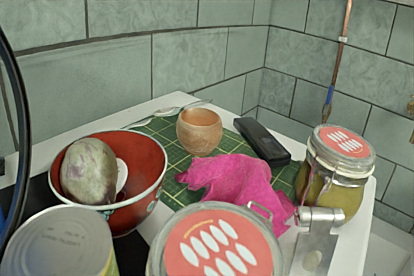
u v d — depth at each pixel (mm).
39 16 421
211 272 144
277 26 1226
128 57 634
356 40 1003
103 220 169
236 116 607
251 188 317
